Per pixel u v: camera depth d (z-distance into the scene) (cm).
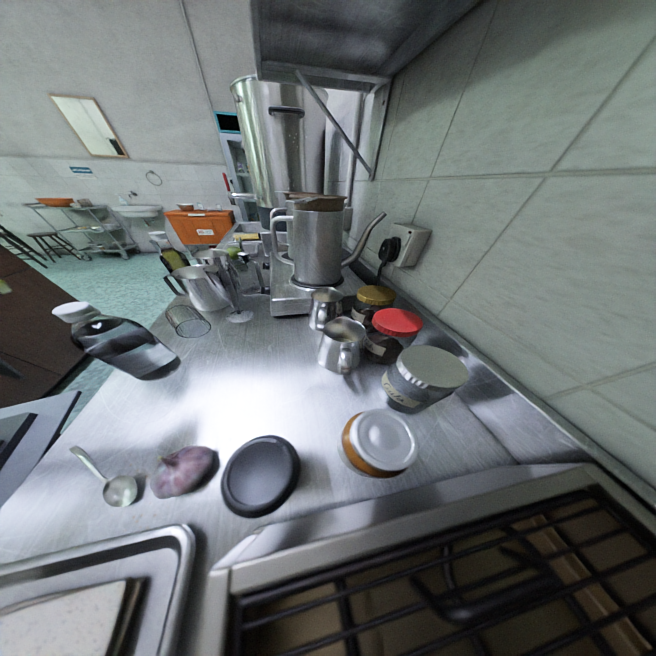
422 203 35.4
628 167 14.8
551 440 20.6
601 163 15.9
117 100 202.7
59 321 112.8
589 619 11.4
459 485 17.2
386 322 30.6
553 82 17.7
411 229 34.0
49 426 33.7
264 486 14.9
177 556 17.5
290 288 49.4
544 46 17.9
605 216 16.1
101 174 243.8
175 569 16.9
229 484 15.0
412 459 16.3
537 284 21.2
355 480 22.5
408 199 38.8
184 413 28.5
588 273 17.5
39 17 163.3
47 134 212.2
